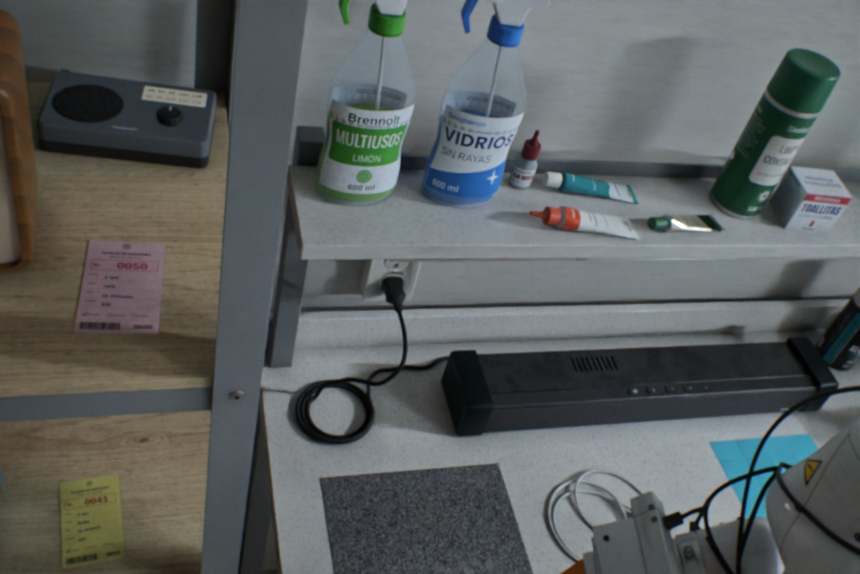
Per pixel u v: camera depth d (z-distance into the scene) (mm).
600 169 1065
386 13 795
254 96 482
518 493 1136
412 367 1244
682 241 1012
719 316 1410
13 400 615
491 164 932
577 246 966
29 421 992
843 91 1174
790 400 1317
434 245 914
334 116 858
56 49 881
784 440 1304
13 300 658
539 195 1016
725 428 1296
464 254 933
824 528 736
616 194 1038
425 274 1238
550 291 1328
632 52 1048
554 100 1072
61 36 873
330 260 1176
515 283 1297
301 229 887
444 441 1170
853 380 1434
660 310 1364
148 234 738
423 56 985
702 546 845
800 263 1425
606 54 1041
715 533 853
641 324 1376
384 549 1038
